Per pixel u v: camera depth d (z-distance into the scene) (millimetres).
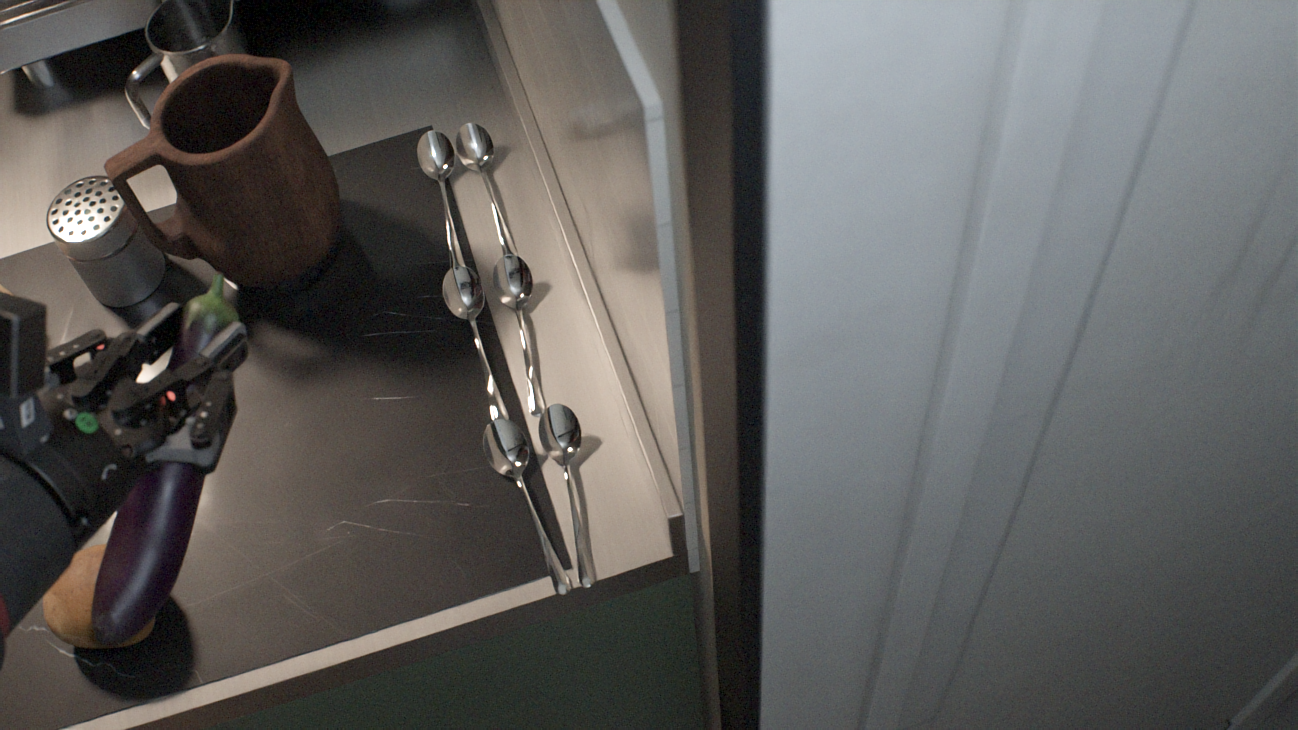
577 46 741
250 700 958
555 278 1114
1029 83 428
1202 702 1534
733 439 607
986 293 527
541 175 1096
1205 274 659
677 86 552
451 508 1008
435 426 1047
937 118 448
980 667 1097
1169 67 474
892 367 577
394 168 1190
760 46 399
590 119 781
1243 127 561
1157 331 694
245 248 1051
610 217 829
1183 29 459
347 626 964
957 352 559
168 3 1183
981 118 455
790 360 546
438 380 1069
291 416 1062
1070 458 795
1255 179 600
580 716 1192
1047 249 538
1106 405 749
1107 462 820
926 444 636
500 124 1210
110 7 1218
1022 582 953
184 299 1132
